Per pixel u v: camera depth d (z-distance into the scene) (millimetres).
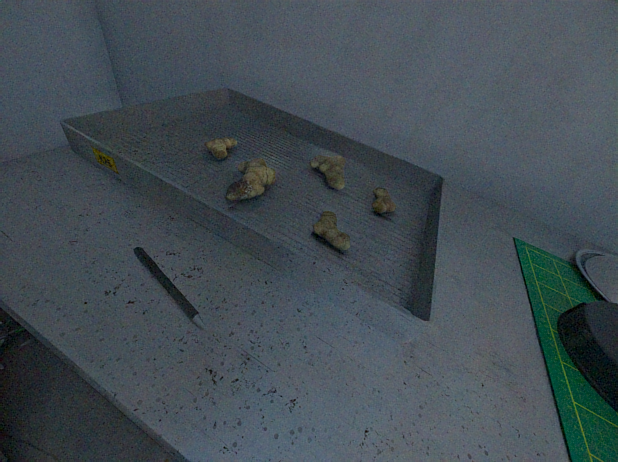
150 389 210
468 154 619
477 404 258
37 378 834
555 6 440
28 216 306
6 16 738
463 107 574
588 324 322
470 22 497
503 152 585
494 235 506
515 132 556
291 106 764
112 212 339
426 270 348
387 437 221
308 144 623
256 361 243
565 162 544
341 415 226
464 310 346
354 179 551
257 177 422
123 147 447
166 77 927
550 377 297
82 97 990
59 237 295
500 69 513
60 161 390
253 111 669
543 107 514
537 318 361
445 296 357
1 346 866
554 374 301
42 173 364
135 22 860
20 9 755
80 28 893
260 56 725
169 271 293
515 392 276
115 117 453
